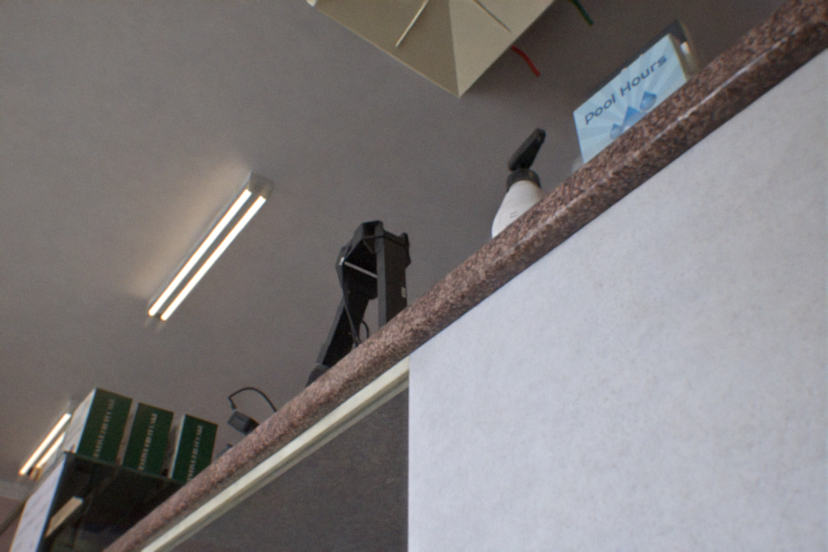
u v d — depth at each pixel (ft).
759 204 1.330
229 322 14.217
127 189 11.477
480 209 11.770
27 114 10.360
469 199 11.598
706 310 1.335
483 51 8.215
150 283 13.296
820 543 1.023
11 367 15.536
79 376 15.798
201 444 6.312
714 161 1.459
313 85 9.947
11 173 11.234
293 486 2.870
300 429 2.502
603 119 1.995
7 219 12.023
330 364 3.959
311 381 3.850
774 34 1.368
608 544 1.313
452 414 1.851
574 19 9.161
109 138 10.686
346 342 4.014
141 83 9.941
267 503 3.003
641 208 1.578
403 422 2.460
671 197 1.517
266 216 11.925
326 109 10.256
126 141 10.727
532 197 2.269
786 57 1.360
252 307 13.837
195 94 10.075
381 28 8.006
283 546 3.396
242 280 13.211
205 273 13.064
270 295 13.547
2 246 12.541
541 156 10.899
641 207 1.579
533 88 9.963
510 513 1.546
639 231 1.556
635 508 1.296
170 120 10.424
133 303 13.764
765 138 1.377
